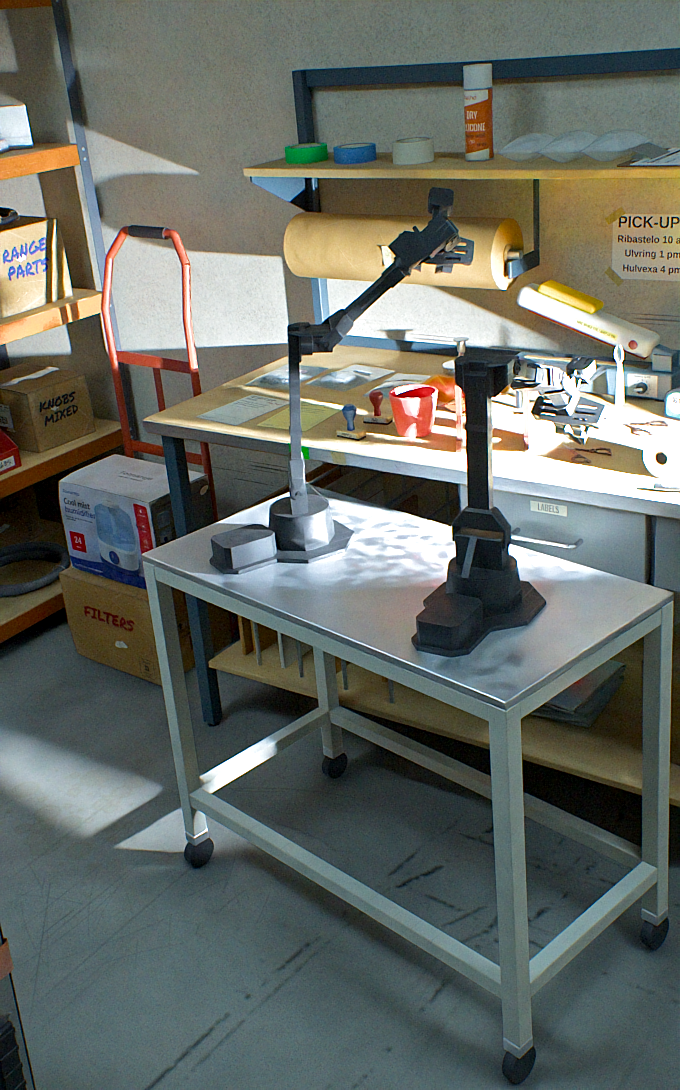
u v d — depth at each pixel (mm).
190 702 3571
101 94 3744
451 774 2813
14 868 2951
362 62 3211
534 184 2992
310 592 2353
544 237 3103
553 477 2497
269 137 3459
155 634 2658
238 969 2583
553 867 2792
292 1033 2418
